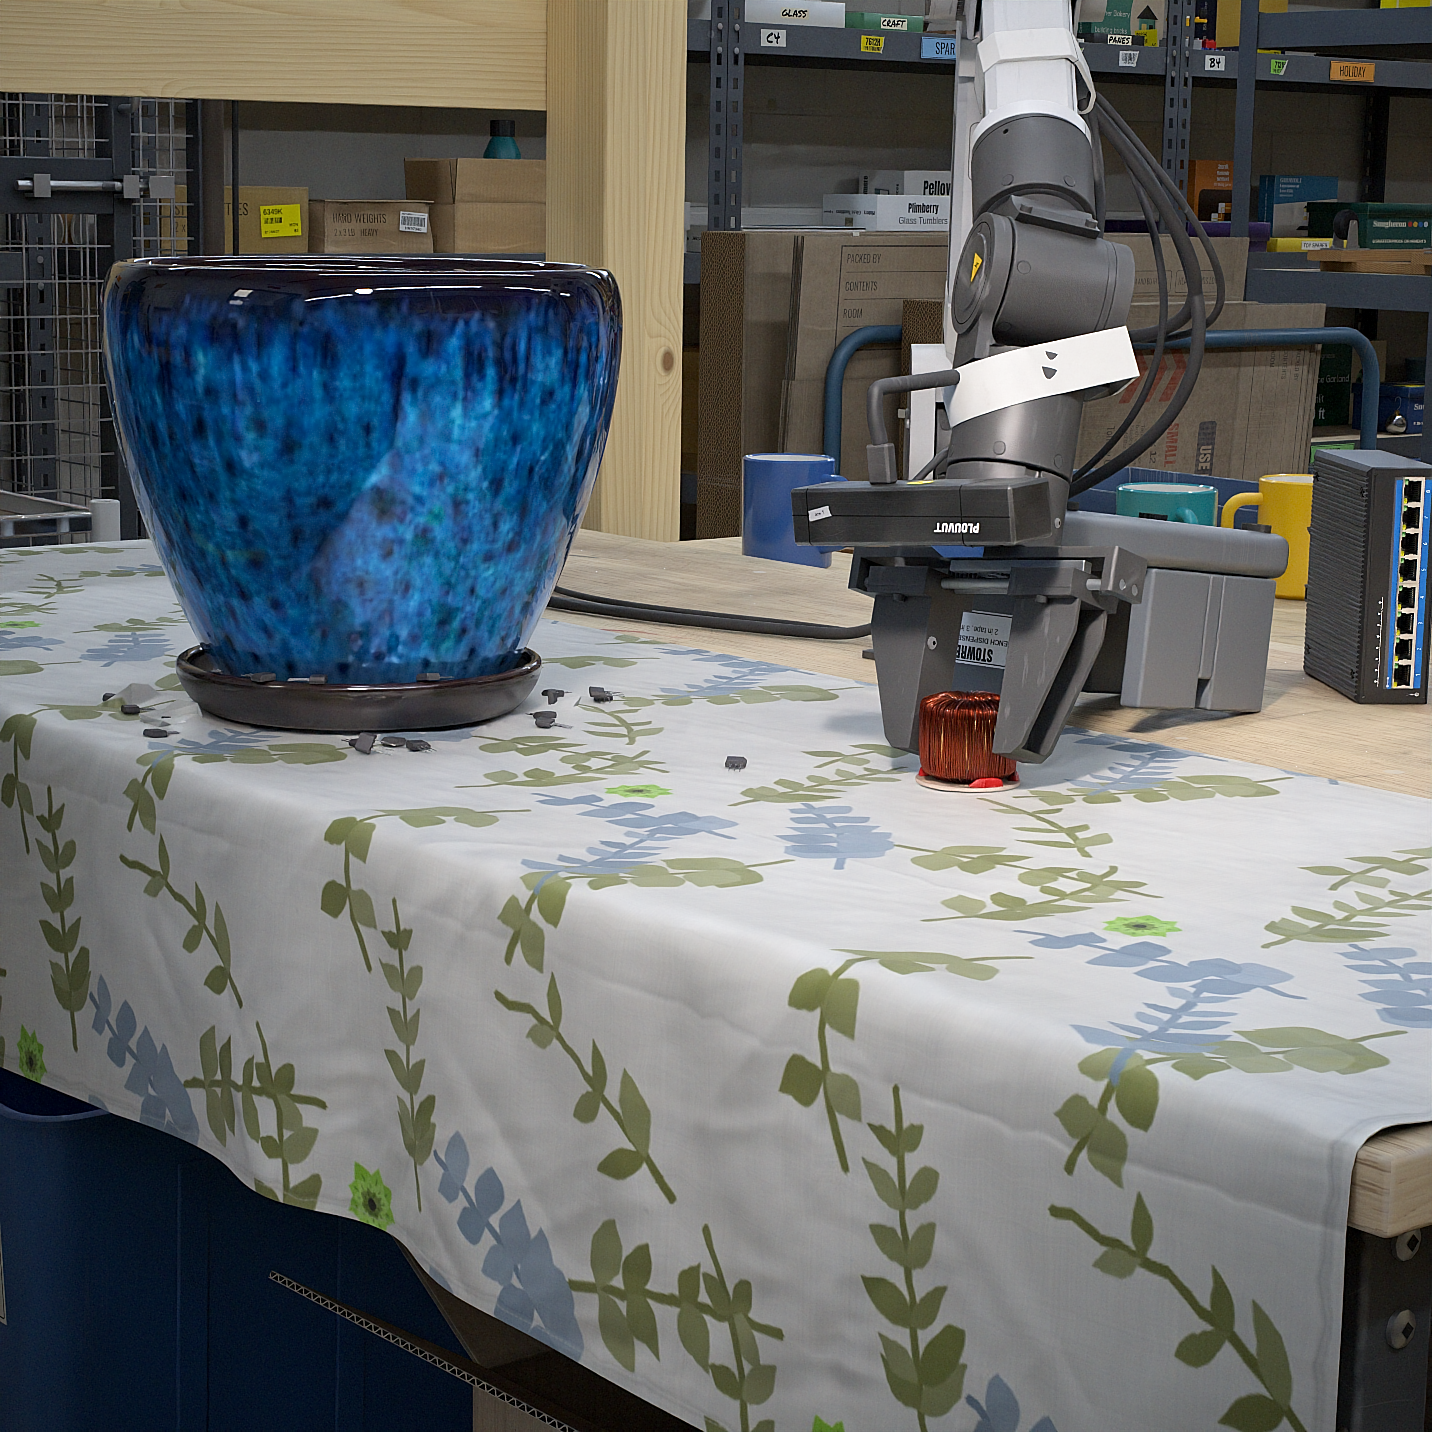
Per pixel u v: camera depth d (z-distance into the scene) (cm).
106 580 202.5
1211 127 709.9
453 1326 164.4
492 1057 120.2
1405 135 755.0
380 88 255.9
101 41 239.1
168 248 491.3
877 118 643.6
